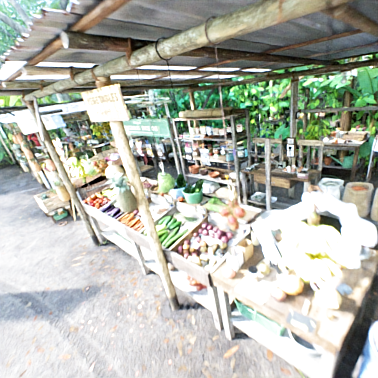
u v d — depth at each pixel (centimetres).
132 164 156.1
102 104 137.8
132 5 80.8
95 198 329.7
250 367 173.4
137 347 199.5
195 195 239.3
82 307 247.6
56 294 270.5
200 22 102.8
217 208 221.5
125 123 307.2
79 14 83.0
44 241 384.6
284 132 480.7
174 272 249.4
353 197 260.2
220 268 165.7
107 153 522.3
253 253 173.3
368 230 126.9
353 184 273.9
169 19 93.9
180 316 220.5
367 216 268.9
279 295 132.3
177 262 190.4
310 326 118.5
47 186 615.0
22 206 546.0
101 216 282.4
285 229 87.5
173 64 198.6
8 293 283.6
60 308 250.7
